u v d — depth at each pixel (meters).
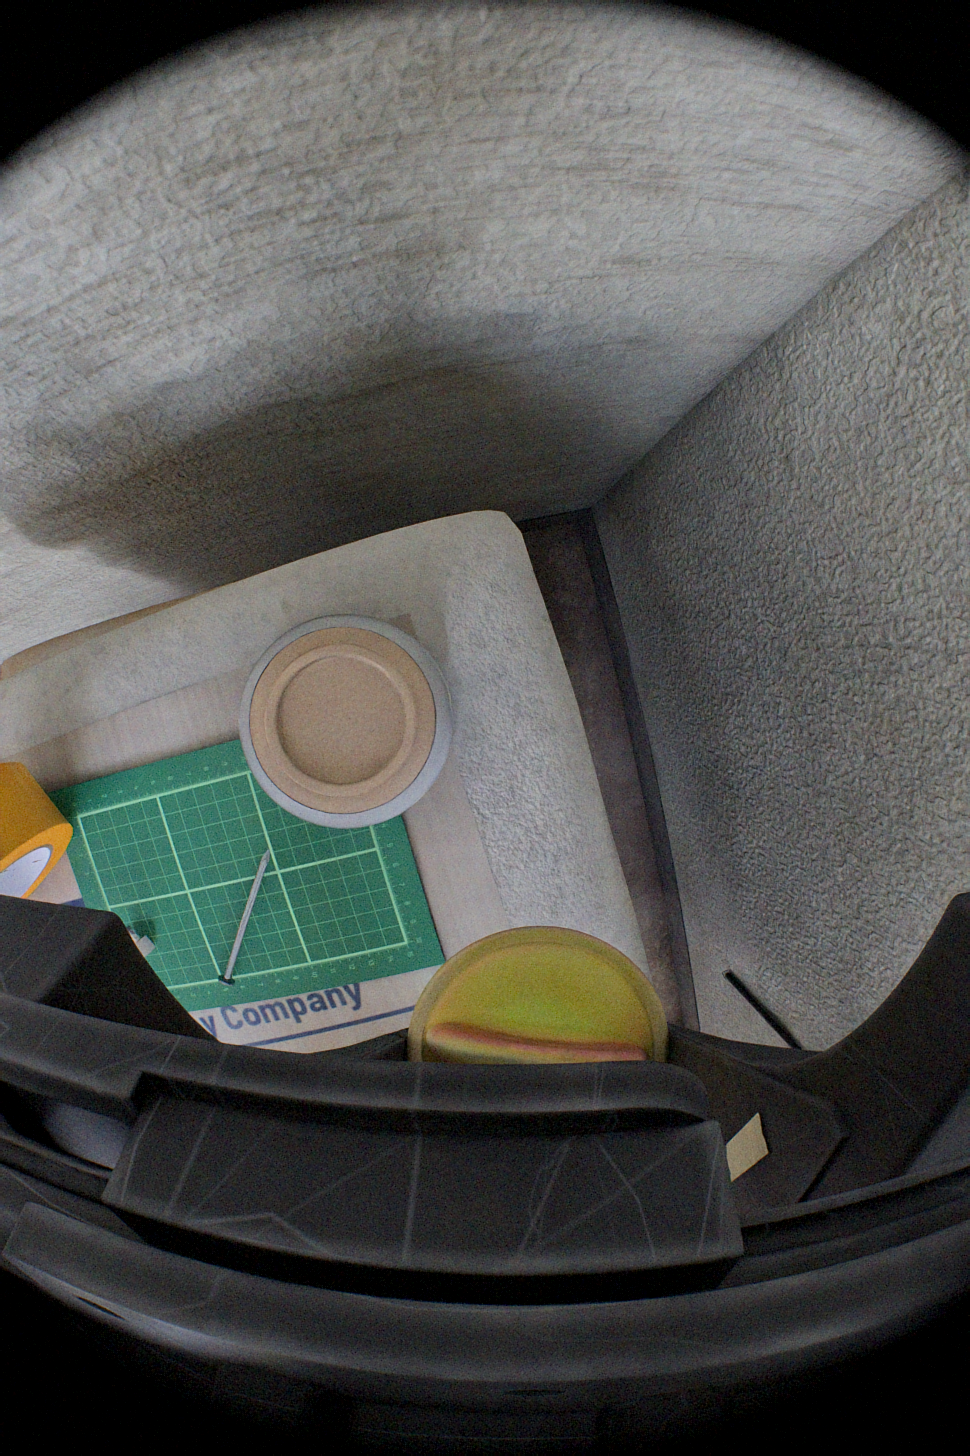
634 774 1.188
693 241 0.282
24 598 0.604
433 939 0.312
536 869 0.322
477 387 0.459
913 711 0.408
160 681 0.295
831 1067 0.055
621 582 1.007
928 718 0.392
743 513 0.579
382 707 0.234
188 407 0.354
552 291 0.328
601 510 0.999
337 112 0.149
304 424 0.444
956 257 0.220
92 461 0.371
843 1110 0.051
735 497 0.584
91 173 0.133
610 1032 0.118
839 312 0.339
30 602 0.628
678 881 1.098
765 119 0.170
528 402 0.514
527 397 0.502
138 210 0.165
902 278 0.268
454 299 0.318
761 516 0.548
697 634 0.775
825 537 0.461
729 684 0.721
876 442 0.362
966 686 0.345
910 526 0.358
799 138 0.181
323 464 0.545
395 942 0.311
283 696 0.229
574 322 0.375
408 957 0.312
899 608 0.396
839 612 0.473
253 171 0.169
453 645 0.308
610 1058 0.107
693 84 0.151
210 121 0.133
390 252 0.255
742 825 0.775
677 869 1.089
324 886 0.305
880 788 0.469
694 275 0.324
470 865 0.314
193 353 0.293
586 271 0.309
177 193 0.165
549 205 0.238
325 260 0.248
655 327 0.398
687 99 0.161
